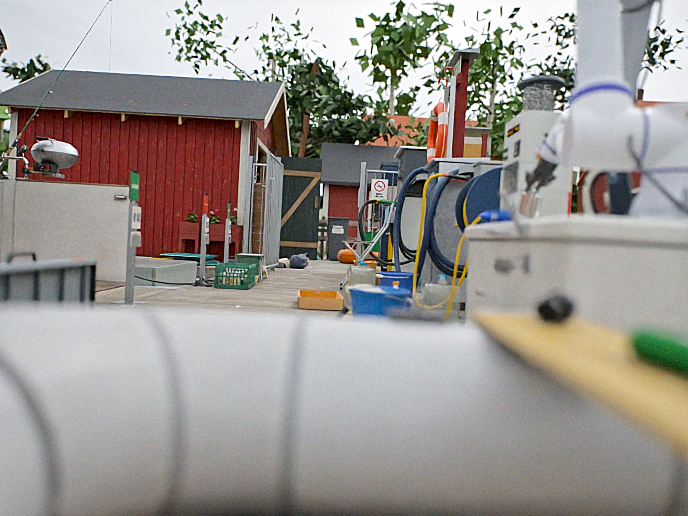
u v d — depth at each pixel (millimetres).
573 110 1359
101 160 8071
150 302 3312
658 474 730
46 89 8492
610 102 1317
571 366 536
